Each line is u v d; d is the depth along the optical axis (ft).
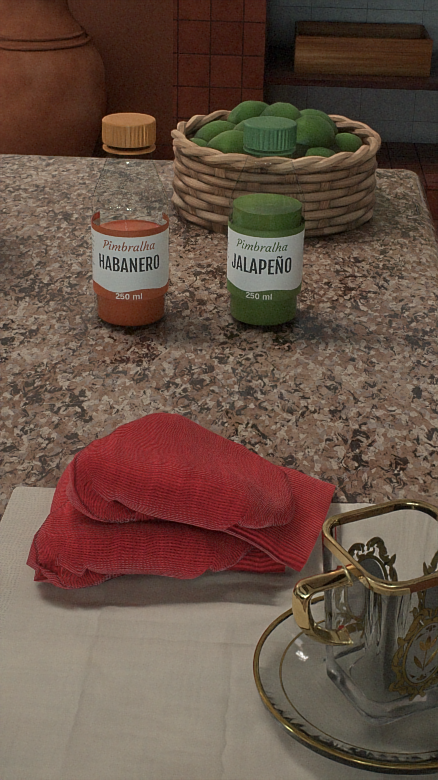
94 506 1.941
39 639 1.868
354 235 3.639
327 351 2.872
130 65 14.480
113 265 2.886
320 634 1.640
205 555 1.960
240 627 1.901
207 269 3.351
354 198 3.635
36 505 2.219
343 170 3.570
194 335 2.940
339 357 2.843
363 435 2.497
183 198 3.705
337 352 2.868
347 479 2.334
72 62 12.955
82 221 3.701
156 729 1.695
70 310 3.064
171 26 14.251
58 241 3.532
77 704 1.737
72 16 13.263
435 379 2.746
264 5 12.624
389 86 12.967
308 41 13.096
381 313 3.092
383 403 2.631
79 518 1.987
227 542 2.006
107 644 1.859
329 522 1.686
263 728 1.701
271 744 1.673
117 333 2.940
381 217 3.801
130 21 14.256
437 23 14.358
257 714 1.727
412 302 3.164
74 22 13.207
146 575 2.028
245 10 12.659
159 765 1.632
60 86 12.898
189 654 1.841
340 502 2.257
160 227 2.878
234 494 1.952
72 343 2.881
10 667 1.806
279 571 2.033
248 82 12.981
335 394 2.666
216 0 12.634
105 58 14.463
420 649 1.638
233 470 2.070
